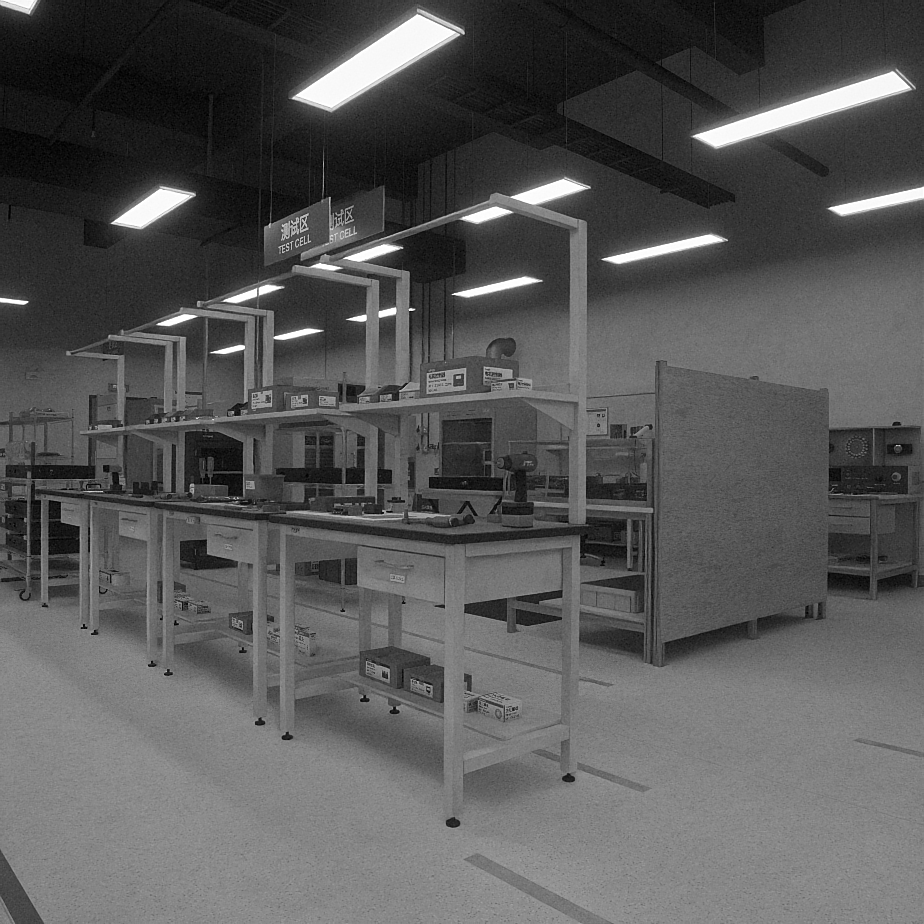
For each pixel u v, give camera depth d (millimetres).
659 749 2734
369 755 2665
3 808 2169
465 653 4157
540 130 6243
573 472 2471
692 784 2423
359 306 12695
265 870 1878
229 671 3731
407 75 5358
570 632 2441
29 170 7192
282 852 1972
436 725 2988
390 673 2820
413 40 3965
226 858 1933
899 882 1806
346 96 4592
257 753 2665
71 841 1992
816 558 5015
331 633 4620
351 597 5896
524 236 9977
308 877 1850
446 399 2536
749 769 2540
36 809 2172
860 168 6878
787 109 4359
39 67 8181
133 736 2802
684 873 1876
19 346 12691
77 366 13300
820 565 5056
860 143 6875
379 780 2450
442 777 2480
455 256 10682
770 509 4603
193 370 14669
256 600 2957
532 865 1921
